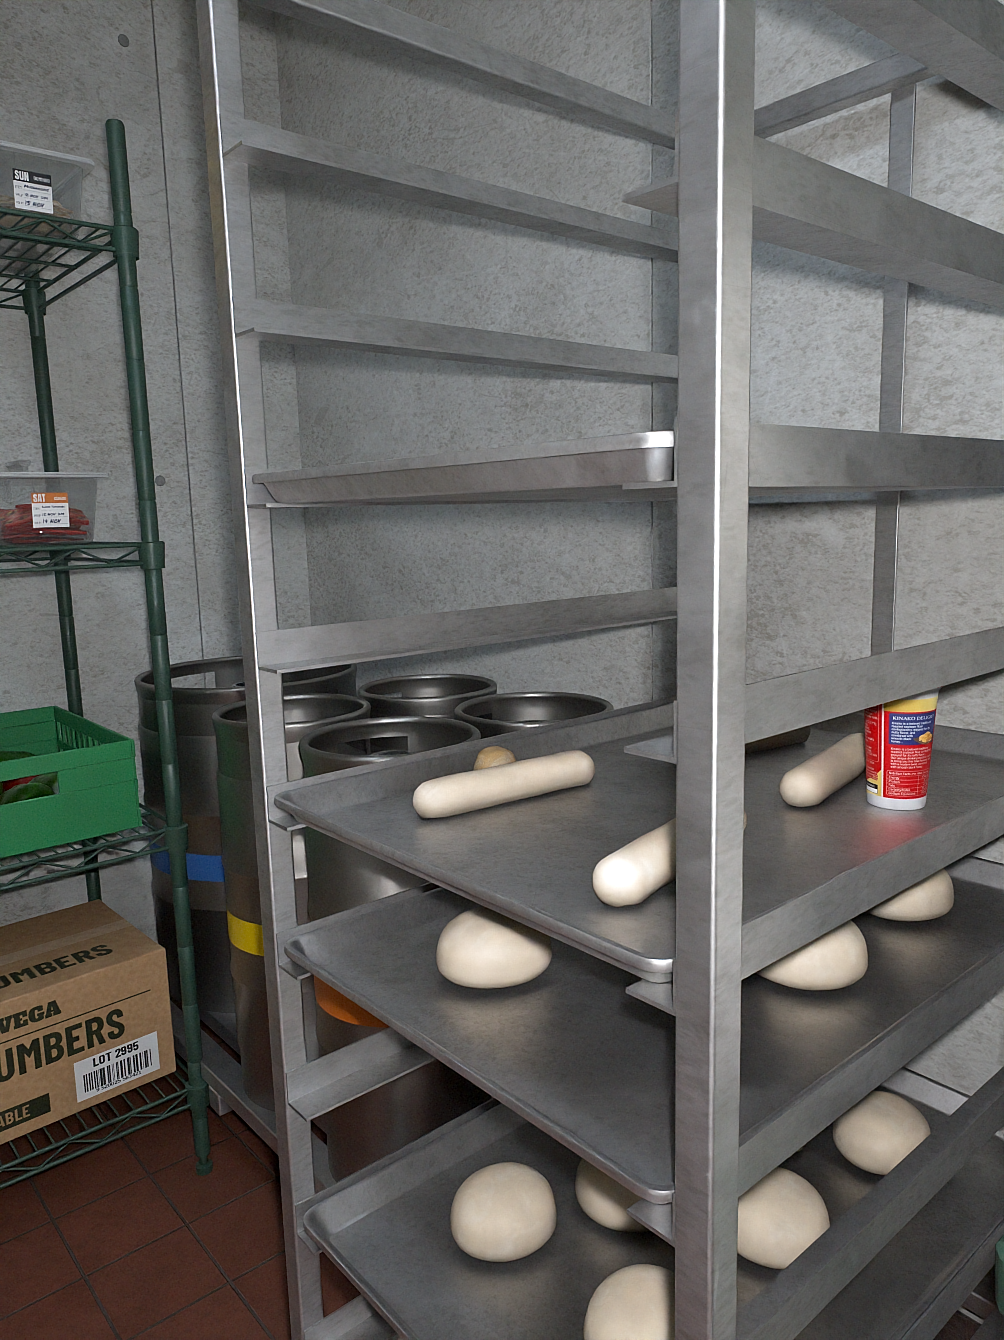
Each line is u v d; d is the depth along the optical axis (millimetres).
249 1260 1397
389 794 920
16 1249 1431
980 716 1050
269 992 905
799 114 1063
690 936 496
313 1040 1393
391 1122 1195
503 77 950
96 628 1849
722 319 437
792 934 583
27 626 1768
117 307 1812
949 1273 831
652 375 1085
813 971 789
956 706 1069
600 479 522
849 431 565
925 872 695
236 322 795
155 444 1886
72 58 1717
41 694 1797
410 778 941
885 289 1036
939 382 1039
